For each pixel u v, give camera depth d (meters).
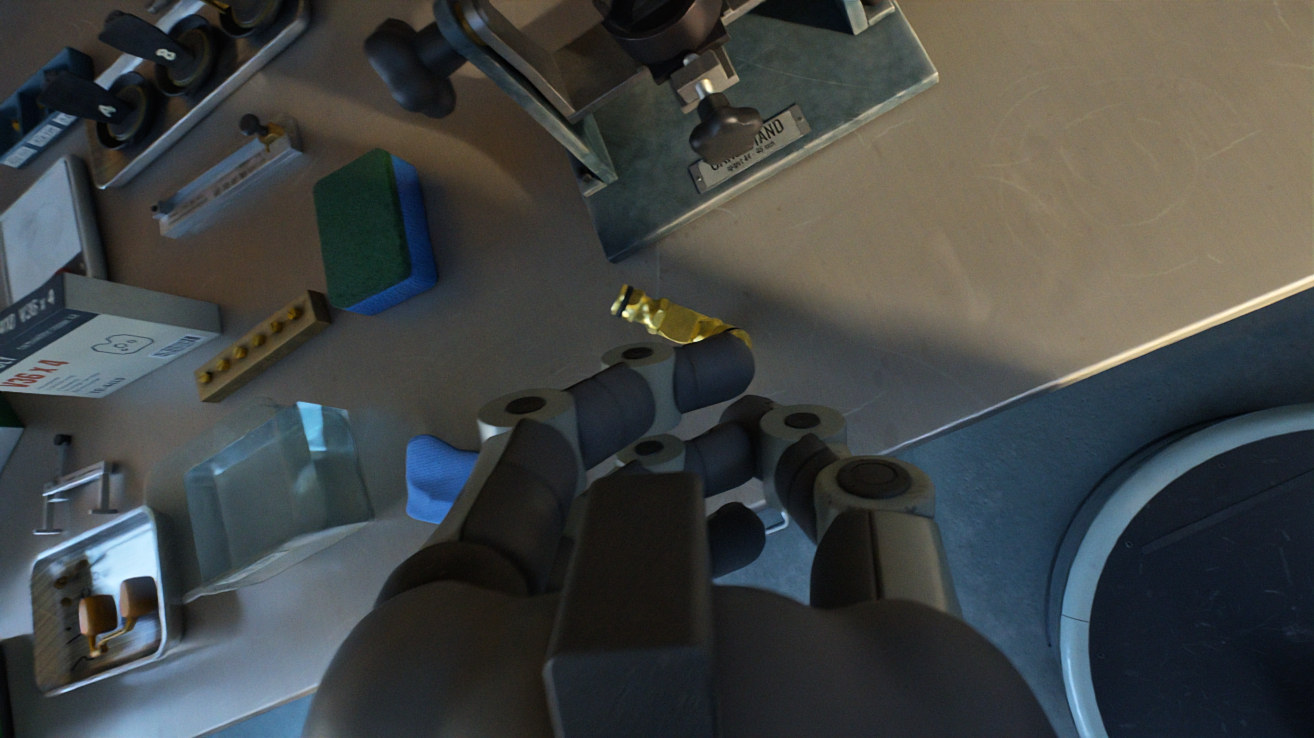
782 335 0.374
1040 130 0.338
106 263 0.622
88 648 0.556
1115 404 1.085
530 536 0.128
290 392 0.510
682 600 0.066
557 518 0.142
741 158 0.381
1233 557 0.794
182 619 0.516
